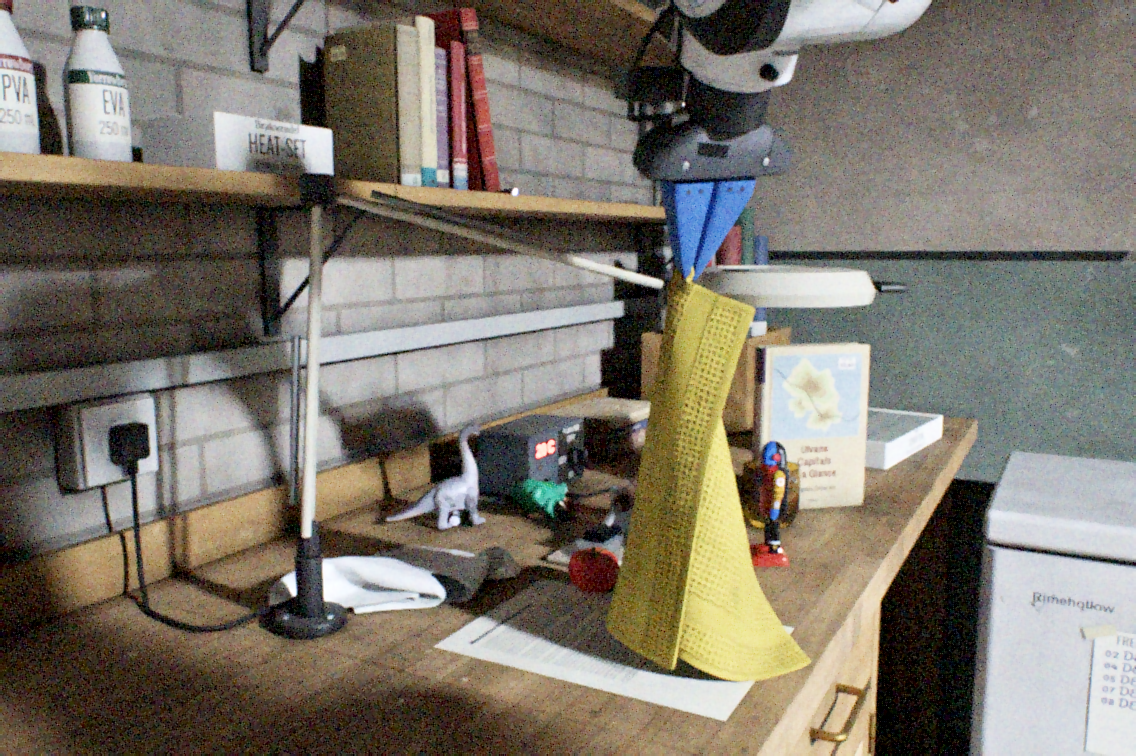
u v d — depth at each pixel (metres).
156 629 0.942
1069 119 1.935
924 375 2.141
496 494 1.421
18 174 0.710
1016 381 2.048
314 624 0.919
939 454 1.712
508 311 1.733
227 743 0.726
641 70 0.730
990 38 1.987
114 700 0.795
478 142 1.308
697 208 0.751
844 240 2.191
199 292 1.127
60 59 0.958
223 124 0.925
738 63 0.654
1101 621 1.468
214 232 1.140
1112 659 1.466
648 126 2.216
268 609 0.968
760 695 0.800
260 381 1.220
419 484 1.493
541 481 1.298
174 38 1.073
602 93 2.001
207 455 1.153
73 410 0.954
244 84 1.165
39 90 0.941
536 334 1.827
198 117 0.925
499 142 1.669
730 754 0.707
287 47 1.222
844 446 1.361
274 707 0.782
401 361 1.470
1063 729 1.516
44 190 0.833
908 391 2.163
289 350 1.218
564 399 1.915
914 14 0.576
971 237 2.055
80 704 0.788
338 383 1.349
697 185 0.736
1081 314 1.969
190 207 1.107
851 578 1.079
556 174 1.853
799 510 1.355
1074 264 1.964
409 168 1.168
